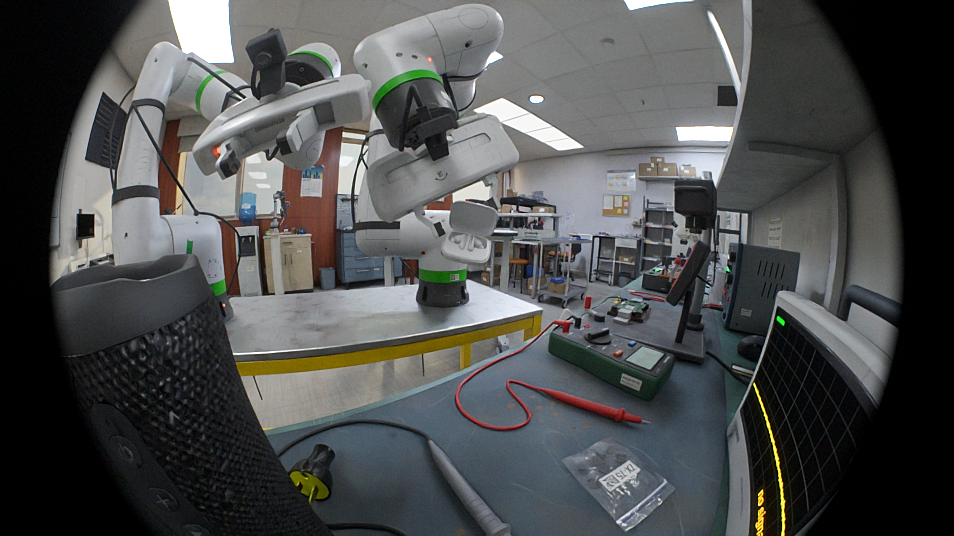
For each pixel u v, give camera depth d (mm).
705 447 128
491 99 2807
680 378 249
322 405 1059
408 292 774
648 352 271
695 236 1536
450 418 218
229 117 157
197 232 311
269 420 826
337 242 3407
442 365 1633
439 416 220
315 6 939
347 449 159
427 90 261
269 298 590
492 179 317
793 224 342
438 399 248
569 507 114
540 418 218
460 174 302
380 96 261
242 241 2350
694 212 254
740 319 341
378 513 105
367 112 196
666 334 359
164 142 1351
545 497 126
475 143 305
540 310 655
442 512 115
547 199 5472
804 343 57
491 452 176
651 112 2421
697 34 887
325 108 177
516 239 3474
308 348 367
